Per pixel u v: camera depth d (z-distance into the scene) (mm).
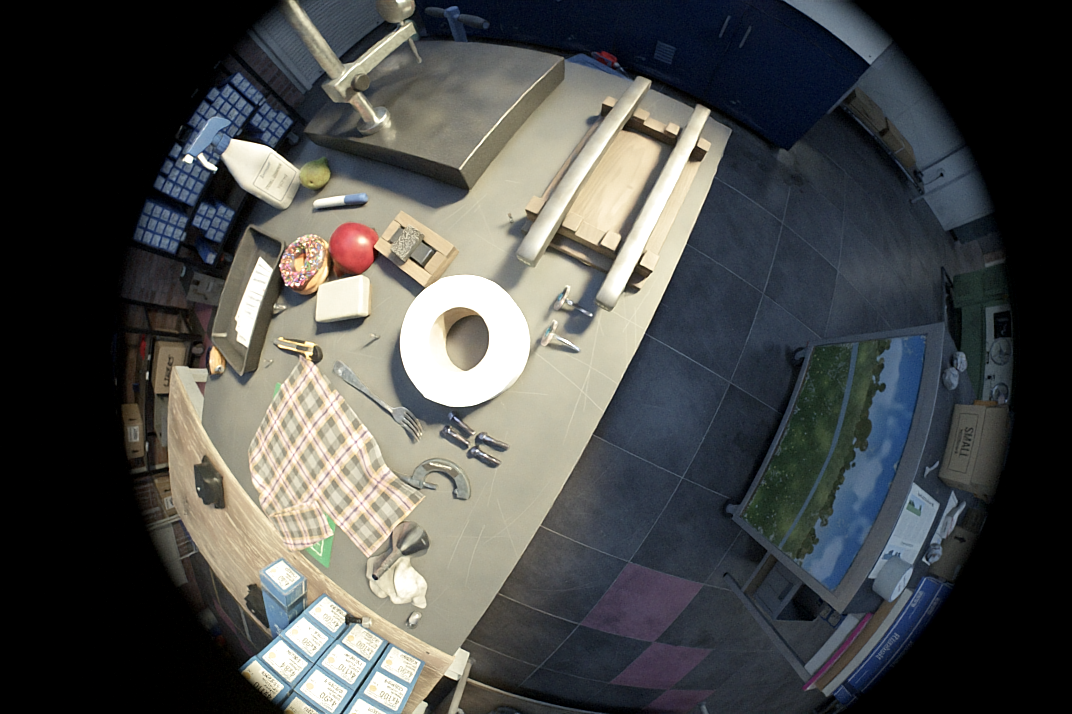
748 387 1146
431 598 330
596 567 1099
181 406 352
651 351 1155
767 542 745
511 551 337
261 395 347
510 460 345
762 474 971
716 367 1151
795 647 1030
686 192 354
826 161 1231
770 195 1204
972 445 255
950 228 1144
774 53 668
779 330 1162
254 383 348
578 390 350
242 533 337
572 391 350
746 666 1032
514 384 350
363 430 344
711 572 1093
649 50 1012
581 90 378
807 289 1175
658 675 1043
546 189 365
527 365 351
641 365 1152
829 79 598
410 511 337
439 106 311
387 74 318
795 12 404
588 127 373
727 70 910
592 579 1095
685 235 362
